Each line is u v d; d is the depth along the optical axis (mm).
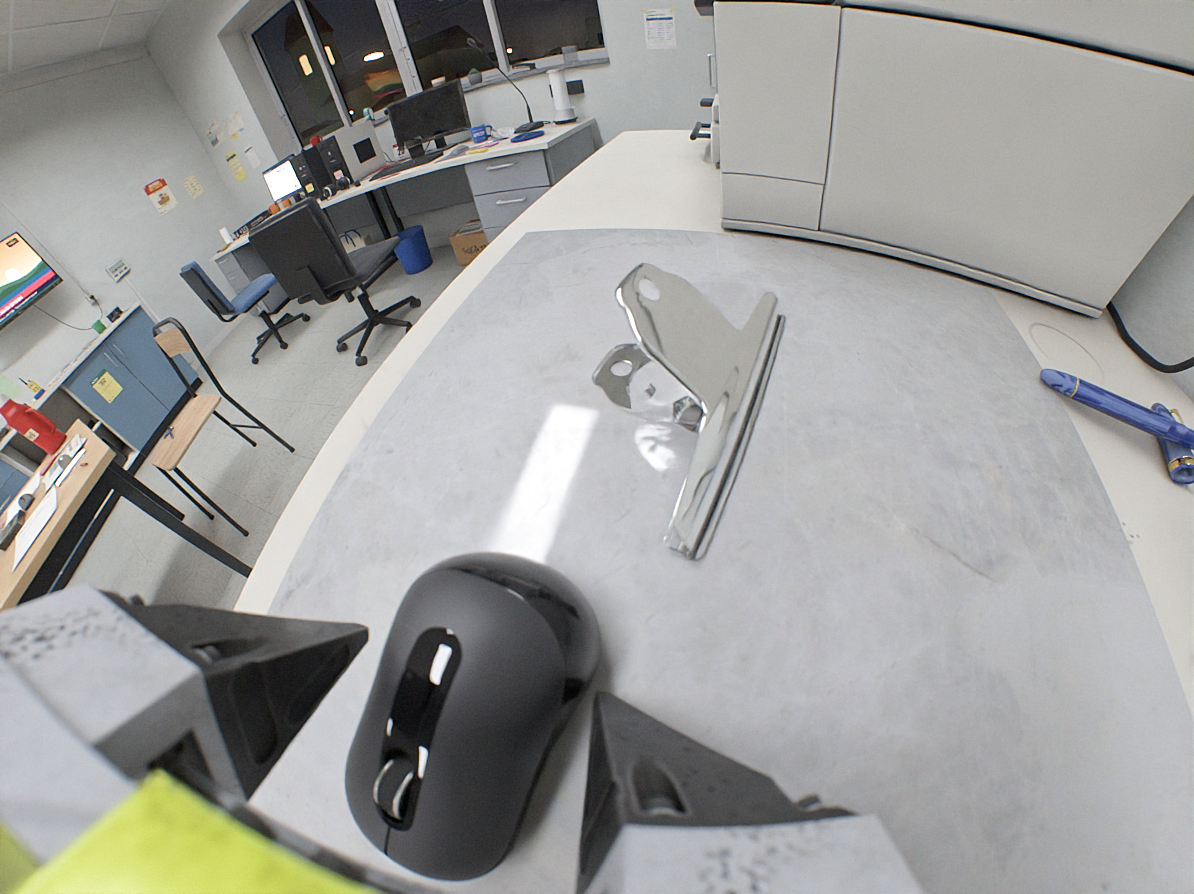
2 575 424
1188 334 110
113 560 1415
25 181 933
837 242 236
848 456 139
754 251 239
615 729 76
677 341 141
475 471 163
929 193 174
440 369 208
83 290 1487
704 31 1149
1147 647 59
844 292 202
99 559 1447
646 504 143
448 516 152
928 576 105
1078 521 94
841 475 135
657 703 103
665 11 1112
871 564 113
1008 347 158
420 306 2113
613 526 140
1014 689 73
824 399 157
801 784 80
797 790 79
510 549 140
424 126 1662
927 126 141
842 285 206
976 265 192
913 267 215
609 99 1574
